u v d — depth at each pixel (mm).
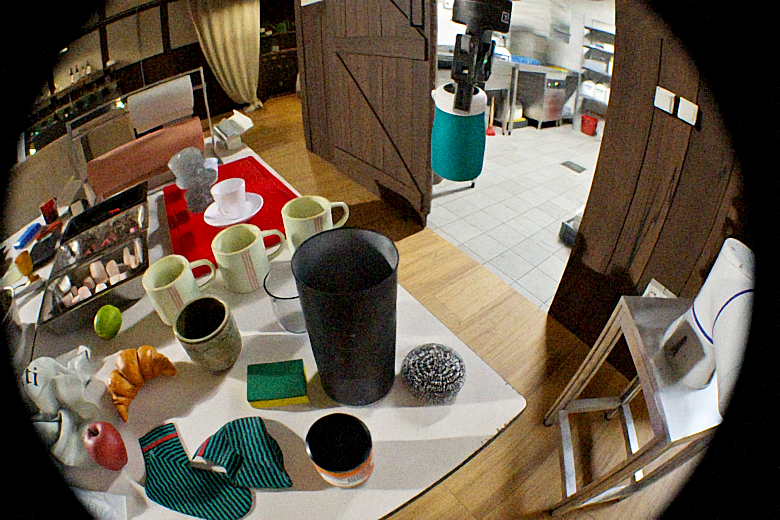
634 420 980
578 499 642
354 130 2277
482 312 1524
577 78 3968
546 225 2091
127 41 3309
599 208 1074
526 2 3004
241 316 533
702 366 422
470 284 1673
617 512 701
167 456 316
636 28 616
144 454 322
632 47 672
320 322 313
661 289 893
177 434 357
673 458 539
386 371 384
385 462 350
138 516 249
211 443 342
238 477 312
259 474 320
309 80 2639
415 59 1508
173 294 474
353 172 2521
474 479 931
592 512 736
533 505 818
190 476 311
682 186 730
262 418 393
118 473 290
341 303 290
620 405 936
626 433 842
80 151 2312
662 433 409
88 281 570
